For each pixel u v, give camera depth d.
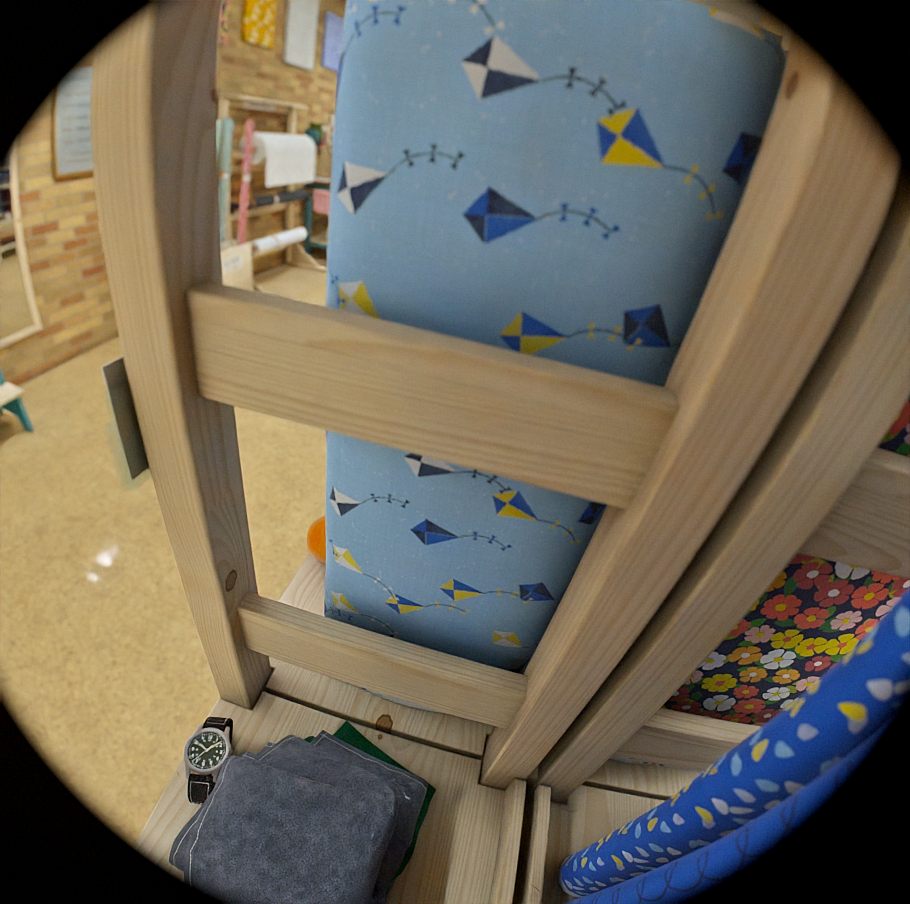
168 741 1.158
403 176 0.197
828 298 0.141
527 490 0.273
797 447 0.171
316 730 0.407
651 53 0.154
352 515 0.315
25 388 2.374
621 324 0.212
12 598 1.372
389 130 0.188
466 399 0.206
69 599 1.437
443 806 0.370
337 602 0.378
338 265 0.230
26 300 2.274
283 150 3.773
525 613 0.334
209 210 0.206
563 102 0.170
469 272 0.214
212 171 0.200
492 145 0.184
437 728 0.429
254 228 4.339
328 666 0.358
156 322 0.203
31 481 1.830
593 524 0.291
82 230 2.533
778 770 0.163
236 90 3.452
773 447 0.185
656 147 0.171
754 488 0.192
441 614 0.351
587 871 0.290
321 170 5.275
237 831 0.280
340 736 0.402
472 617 0.347
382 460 0.282
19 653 1.225
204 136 0.187
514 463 0.218
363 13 0.168
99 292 2.806
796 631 0.288
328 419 0.228
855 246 0.131
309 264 5.021
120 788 1.014
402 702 0.437
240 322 0.209
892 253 0.131
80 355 2.771
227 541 0.305
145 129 0.157
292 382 0.221
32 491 1.786
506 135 0.181
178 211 0.187
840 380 0.154
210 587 0.310
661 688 0.266
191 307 0.210
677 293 0.202
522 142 0.181
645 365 0.224
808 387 0.169
